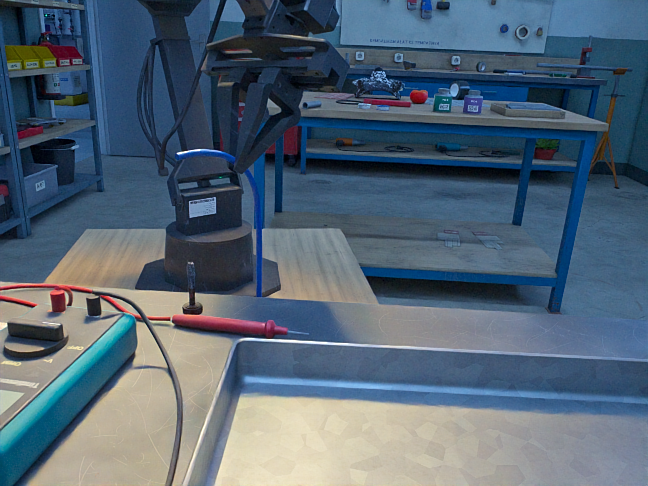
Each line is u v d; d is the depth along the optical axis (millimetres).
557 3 4769
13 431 289
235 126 496
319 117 2180
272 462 315
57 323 358
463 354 380
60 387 327
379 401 373
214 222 788
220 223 795
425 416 360
